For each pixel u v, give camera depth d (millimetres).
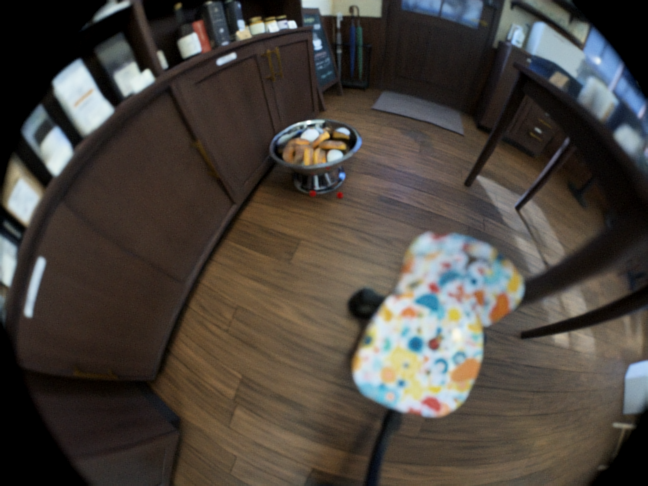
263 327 683
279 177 1013
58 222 138
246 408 545
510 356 588
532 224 881
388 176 1003
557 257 779
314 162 798
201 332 664
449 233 848
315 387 592
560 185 1100
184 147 467
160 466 257
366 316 630
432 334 494
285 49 603
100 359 264
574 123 186
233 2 273
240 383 587
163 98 307
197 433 468
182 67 282
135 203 370
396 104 1436
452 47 964
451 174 1027
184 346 632
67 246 174
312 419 539
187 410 509
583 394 382
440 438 478
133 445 191
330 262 794
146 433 278
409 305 514
